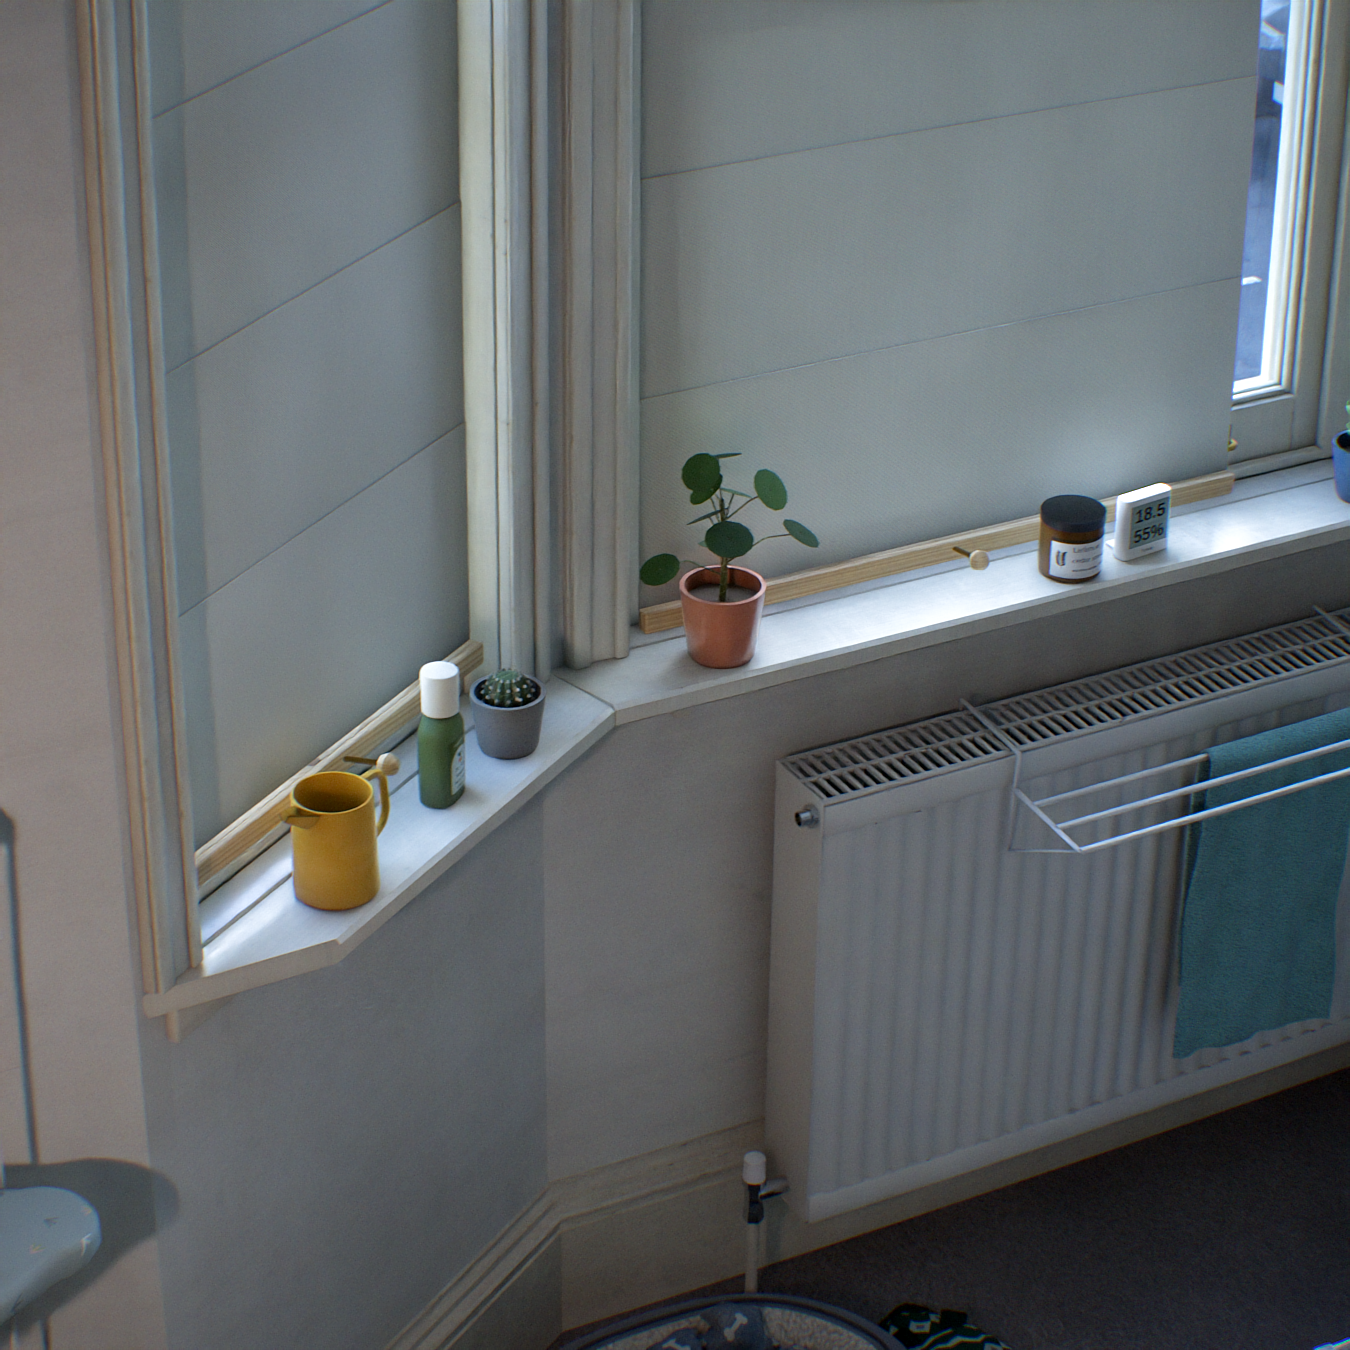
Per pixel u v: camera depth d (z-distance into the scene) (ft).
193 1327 11.373
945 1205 14.584
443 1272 12.926
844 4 11.903
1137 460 13.452
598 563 12.290
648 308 12.071
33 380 9.500
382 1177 12.307
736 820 13.179
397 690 11.711
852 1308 13.986
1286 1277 14.147
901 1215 14.482
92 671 10.001
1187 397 13.434
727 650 12.388
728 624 12.321
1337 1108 15.194
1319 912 14.024
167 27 9.639
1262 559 13.391
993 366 12.906
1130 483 13.487
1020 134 12.500
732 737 12.991
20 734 9.977
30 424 9.555
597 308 11.817
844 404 12.654
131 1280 11.059
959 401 12.902
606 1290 13.856
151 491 9.919
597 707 12.192
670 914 13.229
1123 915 13.754
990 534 13.183
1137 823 13.561
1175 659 13.727
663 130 11.784
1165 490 13.177
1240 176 13.080
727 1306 13.254
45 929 10.312
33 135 9.175
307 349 10.699
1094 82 12.561
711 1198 13.903
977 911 13.373
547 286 11.622
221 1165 11.285
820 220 12.251
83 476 9.708
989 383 12.933
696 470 12.042
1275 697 13.619
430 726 11.459
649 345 12.141
